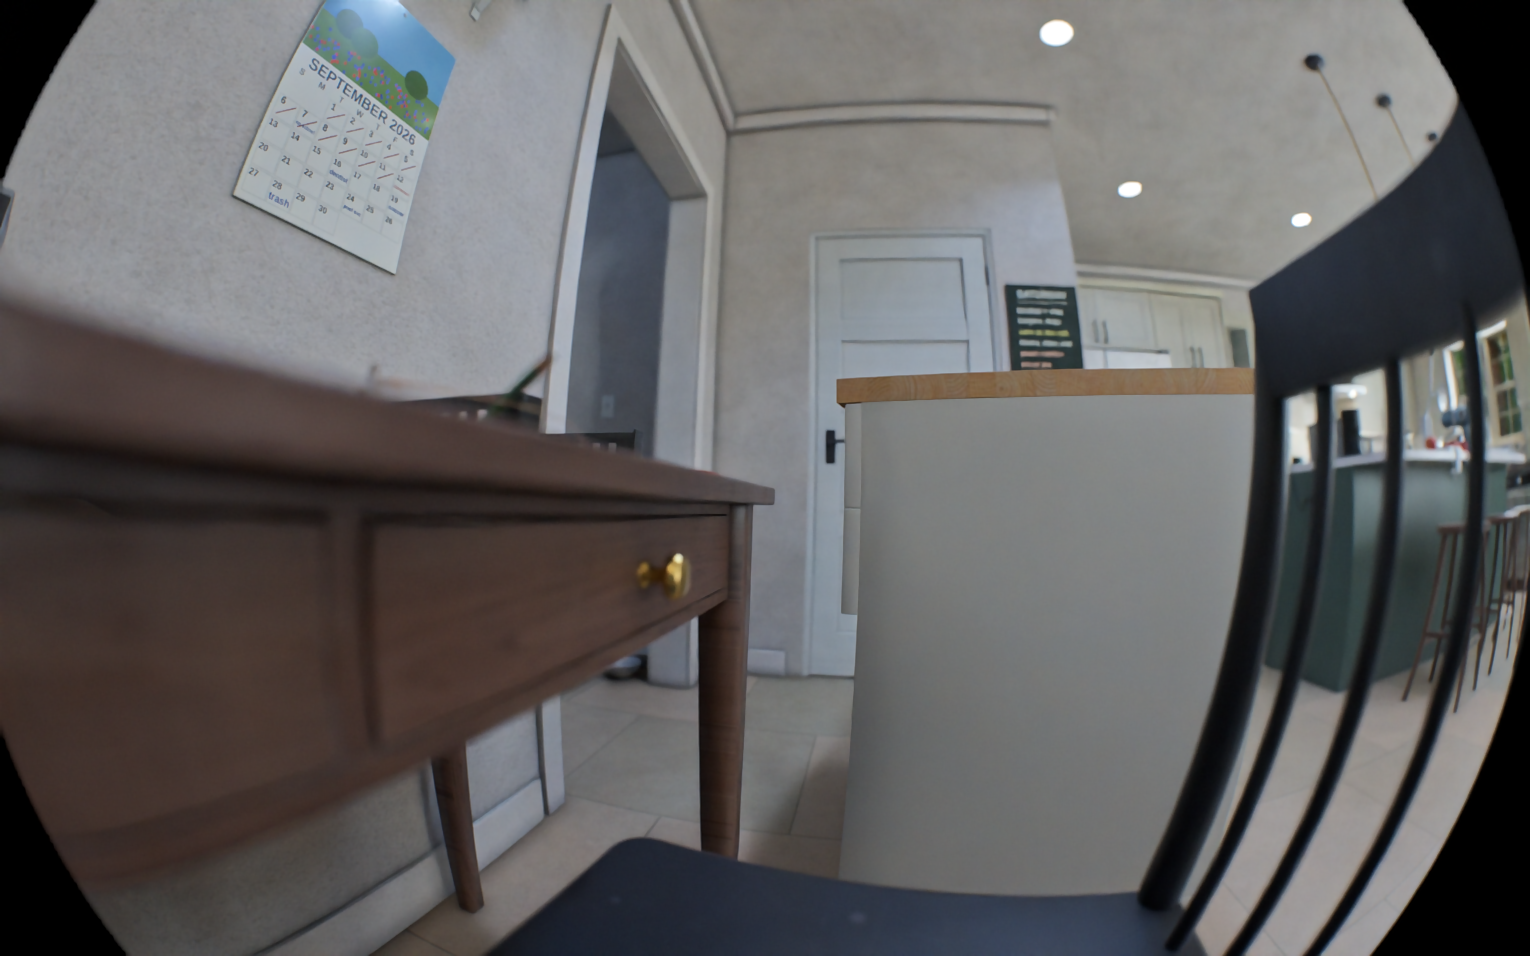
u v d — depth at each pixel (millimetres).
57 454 53
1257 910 129
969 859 659
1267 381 252
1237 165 2175
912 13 1772
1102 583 642
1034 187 2240
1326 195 2042
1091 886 574
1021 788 647
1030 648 671
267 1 357
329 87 510
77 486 59
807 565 2321
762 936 270
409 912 600
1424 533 1119
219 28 306
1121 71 1816
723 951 254
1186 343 3137
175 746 74
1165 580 605
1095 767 609
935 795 695
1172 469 615
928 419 760
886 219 2381
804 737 1613
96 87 164
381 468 121
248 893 349
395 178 673
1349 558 1265
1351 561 1251
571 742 1477
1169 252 3402
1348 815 554
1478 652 564
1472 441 78
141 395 57
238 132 398
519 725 1013
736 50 2077
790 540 2340
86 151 193
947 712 706
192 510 163
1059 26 1662
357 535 150
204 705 87
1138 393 642
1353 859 407
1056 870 603
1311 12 904
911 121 2399
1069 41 1730
